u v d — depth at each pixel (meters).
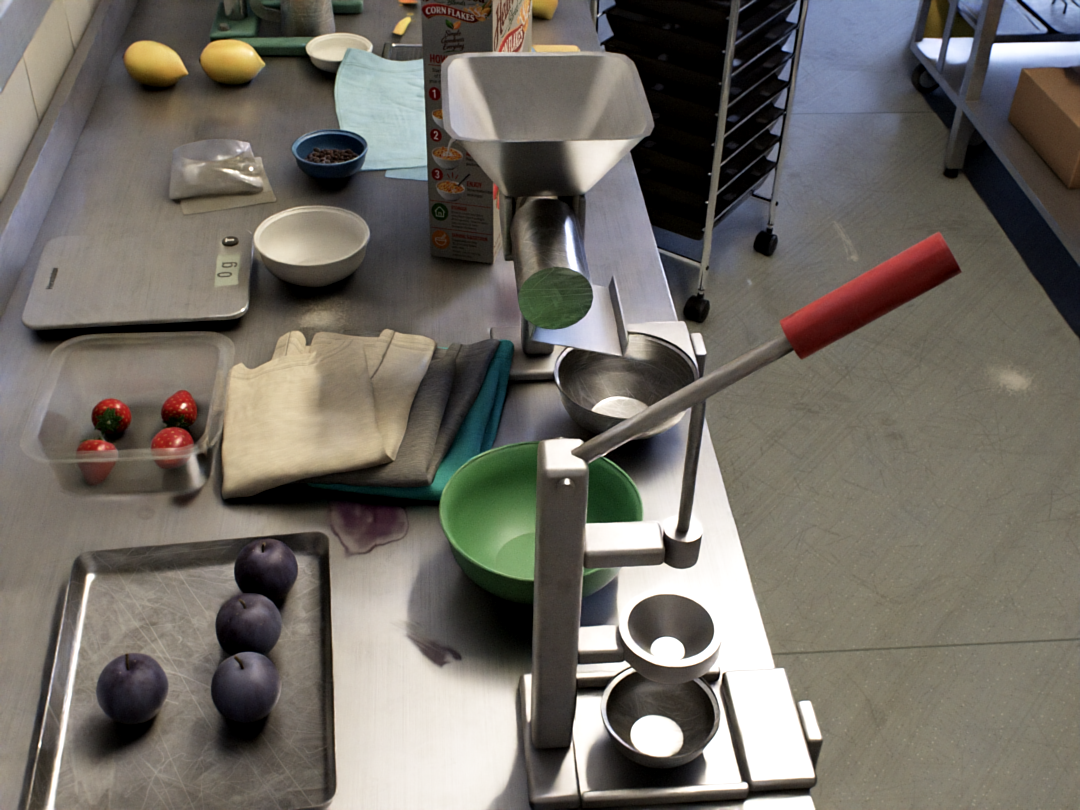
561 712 0.867
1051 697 2.099
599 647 0.840
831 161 3.527
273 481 1.086
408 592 1.023
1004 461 2.558
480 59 1.160
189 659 0.962
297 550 1.049
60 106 1.537
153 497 1.100
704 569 1.052
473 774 0.892
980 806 1.933
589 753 0.908
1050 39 3.402
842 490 2.477
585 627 0.853
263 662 0.903
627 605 0.859
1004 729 2.046
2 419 1.175
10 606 1.000
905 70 4.011
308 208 1.392
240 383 1.213
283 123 1.650
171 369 1.241
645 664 0.826
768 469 2.519
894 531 2.393
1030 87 3.124
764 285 3.032
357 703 0.936
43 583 1.019
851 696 2.089
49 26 1.561
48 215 1.457
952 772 1.979
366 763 0.896
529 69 1.166
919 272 0.673
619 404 1.215
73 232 1.430
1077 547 2.373
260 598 0.949
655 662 0.821
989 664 2.149
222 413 1.191
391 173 1.554
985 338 2.888
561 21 1.936
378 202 1.500
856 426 2.631
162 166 1.553
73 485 1.073
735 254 3.137
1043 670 2.142
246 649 0.934
